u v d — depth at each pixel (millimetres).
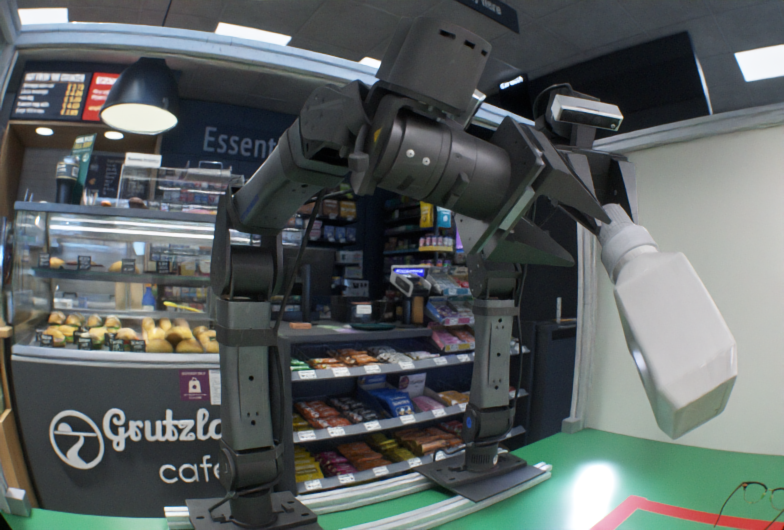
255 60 616
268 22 2576
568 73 3084
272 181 417
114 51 504
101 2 1880
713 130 749
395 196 5032
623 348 994
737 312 724
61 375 1069
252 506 493
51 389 1036
